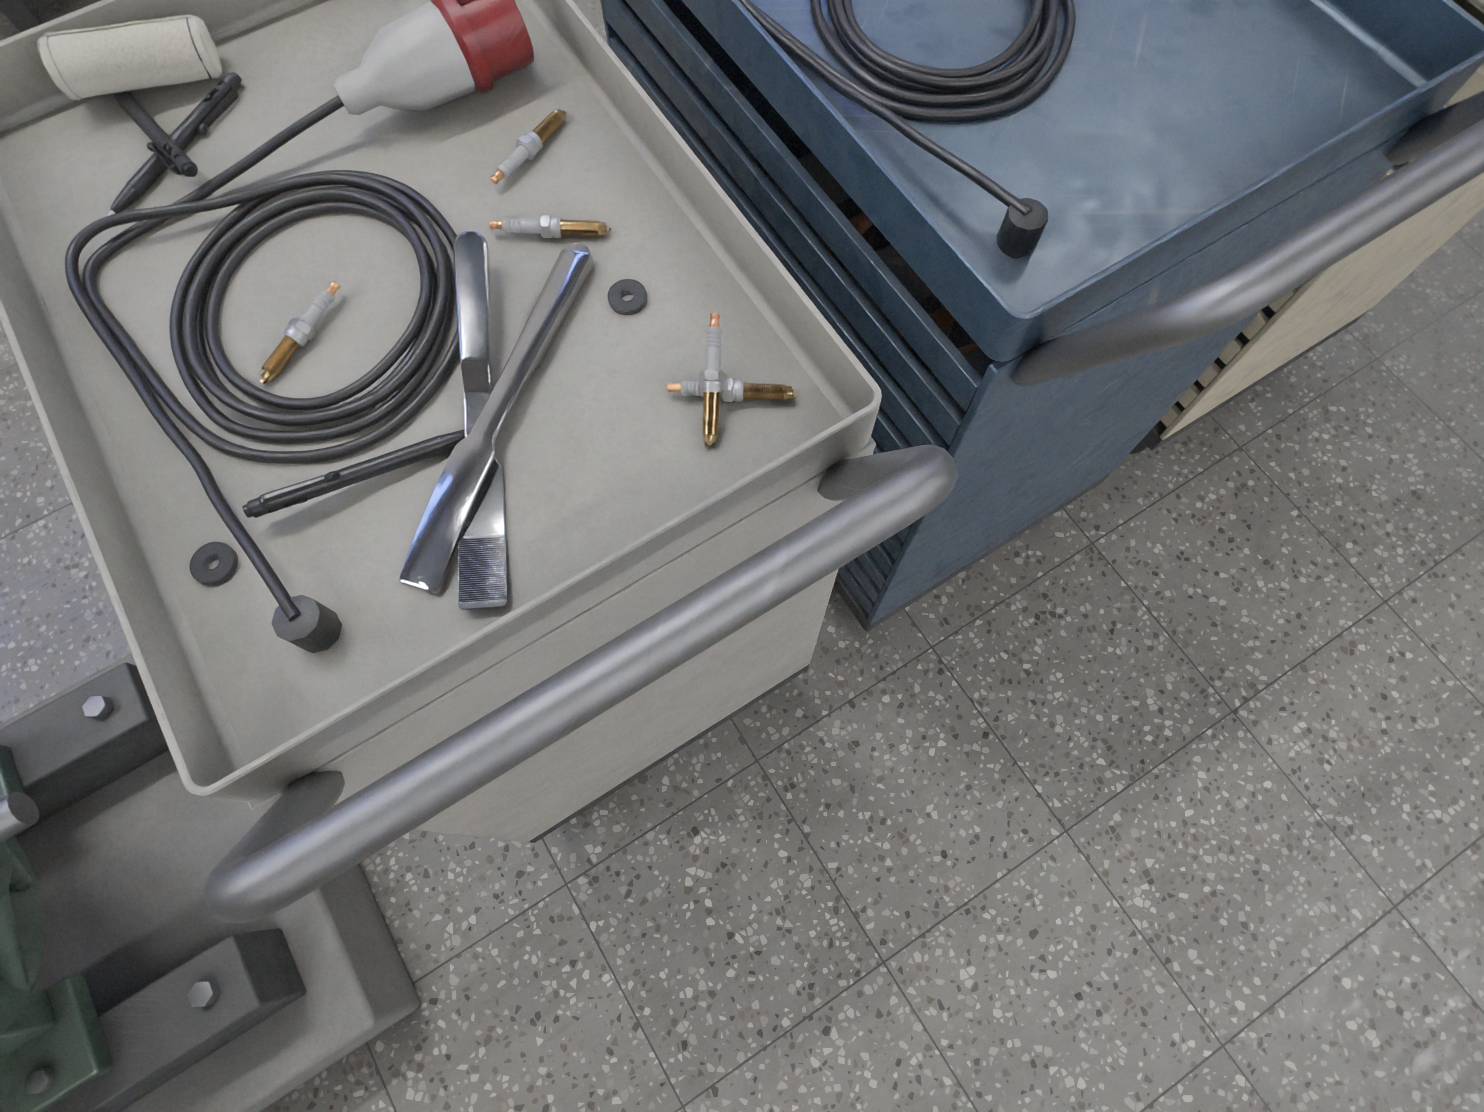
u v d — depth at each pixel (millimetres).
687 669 720
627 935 1099
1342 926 1093
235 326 539
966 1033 1057
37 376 482
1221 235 549
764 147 640
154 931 968
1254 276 391
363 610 474
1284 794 1150
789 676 1053
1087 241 554
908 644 1226
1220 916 1099
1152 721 1185
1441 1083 1033
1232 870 1118
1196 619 1234
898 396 667
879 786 1159
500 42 566
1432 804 1143
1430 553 1265
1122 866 1121
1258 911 1101
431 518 481
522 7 632
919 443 673
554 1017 1067
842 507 356
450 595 476
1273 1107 1026
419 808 317
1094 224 559
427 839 1142
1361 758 1165
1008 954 1086
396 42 548
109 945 963
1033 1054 1048
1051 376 515
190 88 608
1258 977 1074
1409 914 1097
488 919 1107
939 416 620
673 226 562
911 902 1109
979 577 1260
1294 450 1325
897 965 1083
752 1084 1040
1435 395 1356
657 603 530
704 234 559
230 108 601
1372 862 1119
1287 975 1075
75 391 517
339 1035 930
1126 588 1251
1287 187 543
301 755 418
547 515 492
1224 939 1090
